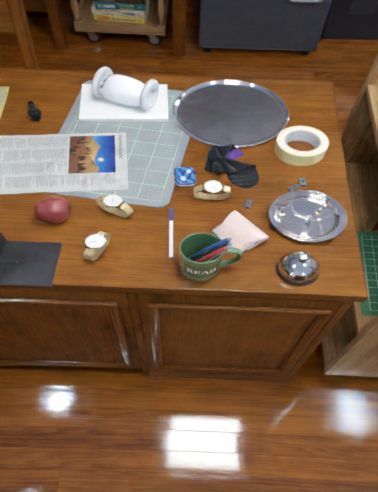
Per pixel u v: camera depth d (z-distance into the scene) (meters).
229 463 1.547
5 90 1.388
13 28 1.439
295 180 1.230
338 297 1.054
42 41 2.733
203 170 1.242
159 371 1.632
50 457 1.546
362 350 1.384
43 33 2.773
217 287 1.051
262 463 1.549
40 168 1.227
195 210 1.169
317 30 2.561
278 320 1.189
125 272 1.067
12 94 1.381
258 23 2.534
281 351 1.400
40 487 1.501
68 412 1.620
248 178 1.227
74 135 1.295
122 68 2.628
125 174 1.224
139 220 1.148
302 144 1.302
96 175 1.220
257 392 1.670
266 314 1.158
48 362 1.552
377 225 1.486
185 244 1.029
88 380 1.679
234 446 1.574
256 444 1.579
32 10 2.571
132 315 1.190
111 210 1.157
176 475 1.525
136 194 1.189
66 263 1.076
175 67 2.645
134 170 1.233
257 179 1.226
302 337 1.277
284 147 1.242
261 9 2.469
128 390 1.663
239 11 2.481
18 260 1.076
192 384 1.679
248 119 1.349
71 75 1.435
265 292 1.048
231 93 1.407
